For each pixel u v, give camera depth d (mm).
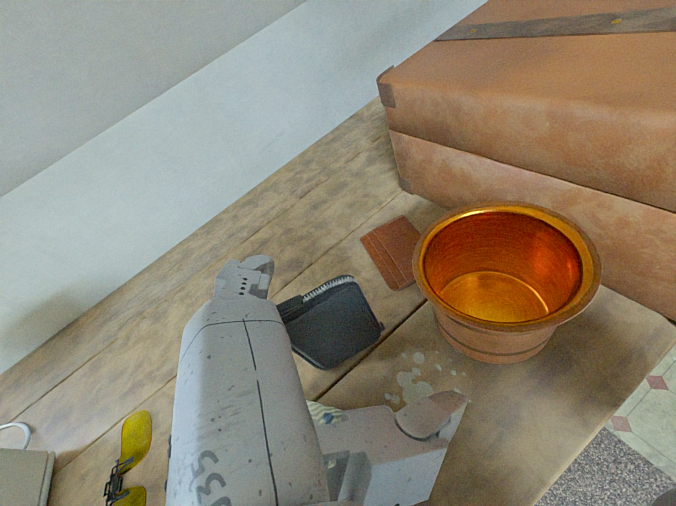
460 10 640
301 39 495
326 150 560
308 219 442
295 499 64
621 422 751
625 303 220
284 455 70
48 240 446
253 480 64
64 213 440
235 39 439
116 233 493
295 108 551
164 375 354
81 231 464
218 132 499
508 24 258
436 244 231
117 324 460
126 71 369
